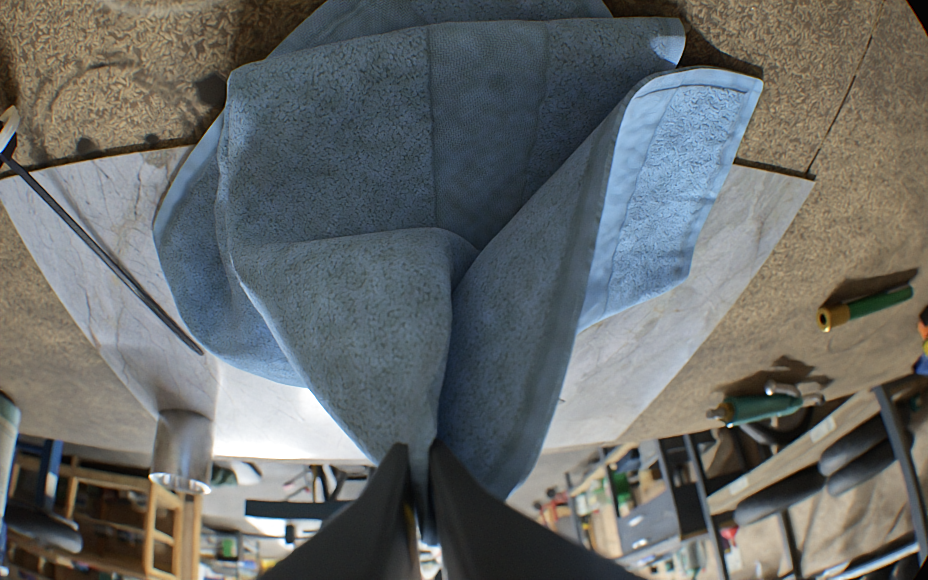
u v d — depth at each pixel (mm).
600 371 295
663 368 304
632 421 376
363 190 150
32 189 137
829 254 226
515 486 85
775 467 1436
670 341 276
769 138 160
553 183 127
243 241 143
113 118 127
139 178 147
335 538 52
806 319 285
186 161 144
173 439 276
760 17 117
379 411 101
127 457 2802
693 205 184
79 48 102
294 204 151
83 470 2795
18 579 2362
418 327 104
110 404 287
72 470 2766
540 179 165
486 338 112
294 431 326
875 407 985
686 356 295
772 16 116
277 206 150
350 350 109
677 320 258
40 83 106
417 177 150
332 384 110
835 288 257
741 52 130
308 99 119
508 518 55
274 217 152
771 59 131
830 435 1173
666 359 294
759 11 116
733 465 2307
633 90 116
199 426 293
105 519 3069
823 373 385
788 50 126
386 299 111
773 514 1705
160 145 140
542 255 110
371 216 159
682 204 183
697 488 2087
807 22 115
